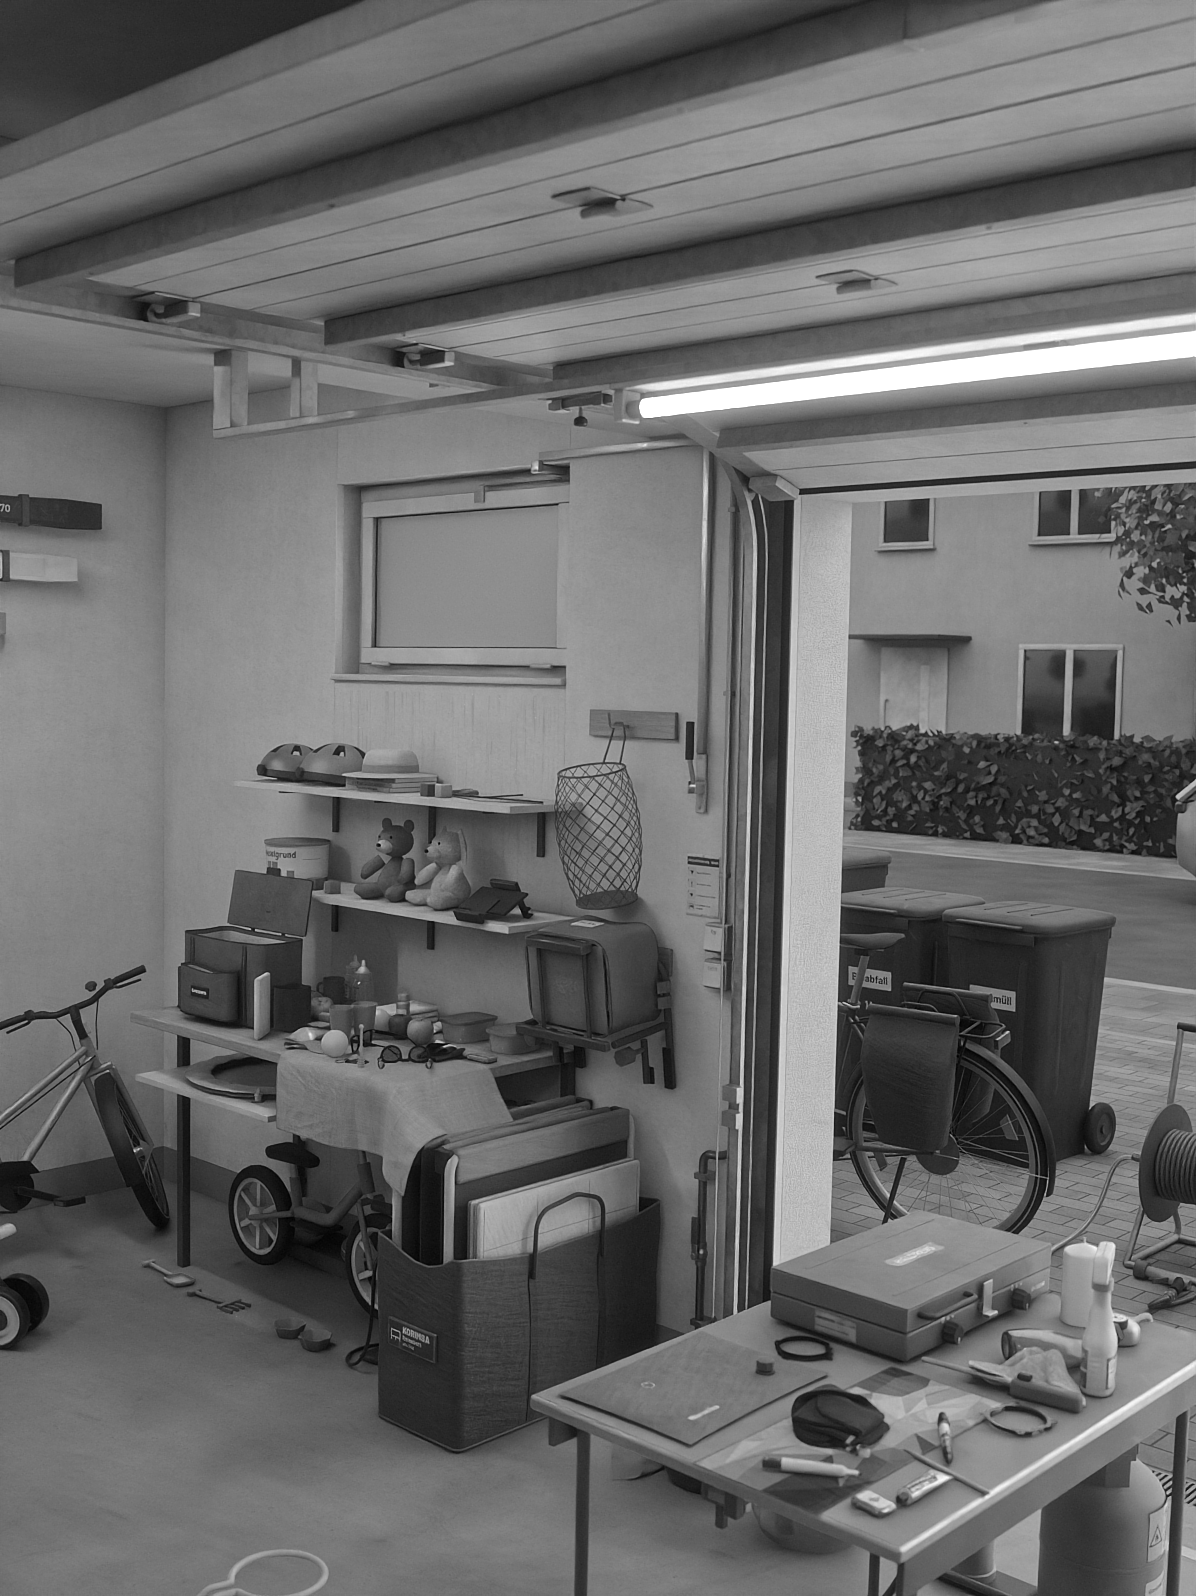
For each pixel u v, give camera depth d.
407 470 5.106
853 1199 6.073
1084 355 2.115
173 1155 6.093
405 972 5.190
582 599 4.636
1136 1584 3.150
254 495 5.629
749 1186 4.250
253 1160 5.761
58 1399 4.262
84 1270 5.188
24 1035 5.717
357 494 5.396
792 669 4.183
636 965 4.346
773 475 4.000
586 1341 4.290
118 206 2.284
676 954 4.451
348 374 3.588
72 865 5.810
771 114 1.863
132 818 5.967
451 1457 4.000
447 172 1.946
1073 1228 5.785
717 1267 4.393
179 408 5.909
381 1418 4.196
